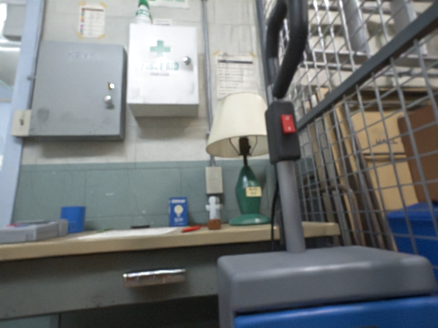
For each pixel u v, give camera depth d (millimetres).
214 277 523
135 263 509
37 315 482
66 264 492
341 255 317
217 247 539
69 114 960
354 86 589
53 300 475
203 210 1015
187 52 1043
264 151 923
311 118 779
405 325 257
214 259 532
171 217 888
